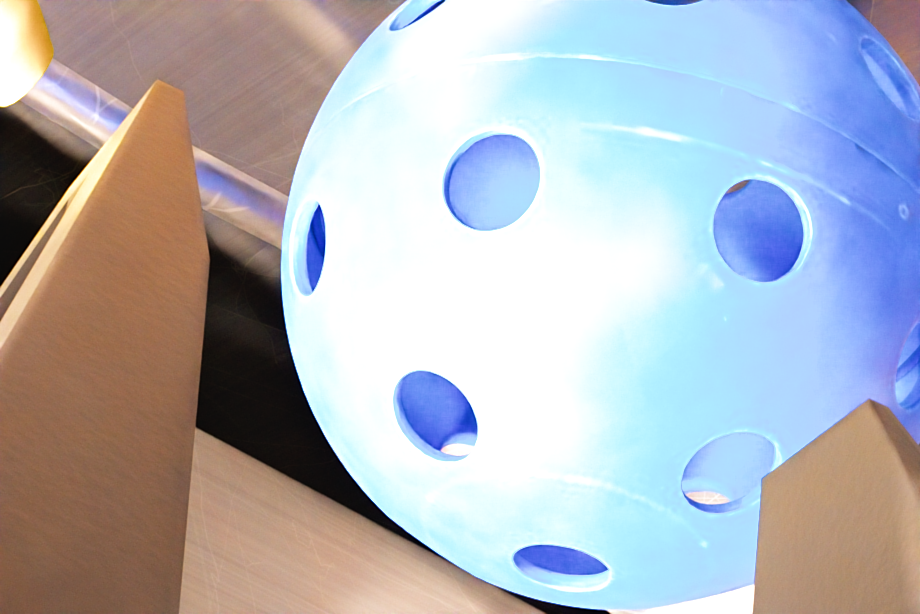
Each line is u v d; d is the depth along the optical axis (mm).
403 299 232
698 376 226
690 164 226
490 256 227
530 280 226
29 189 342
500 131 230
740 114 228
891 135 237
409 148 234
